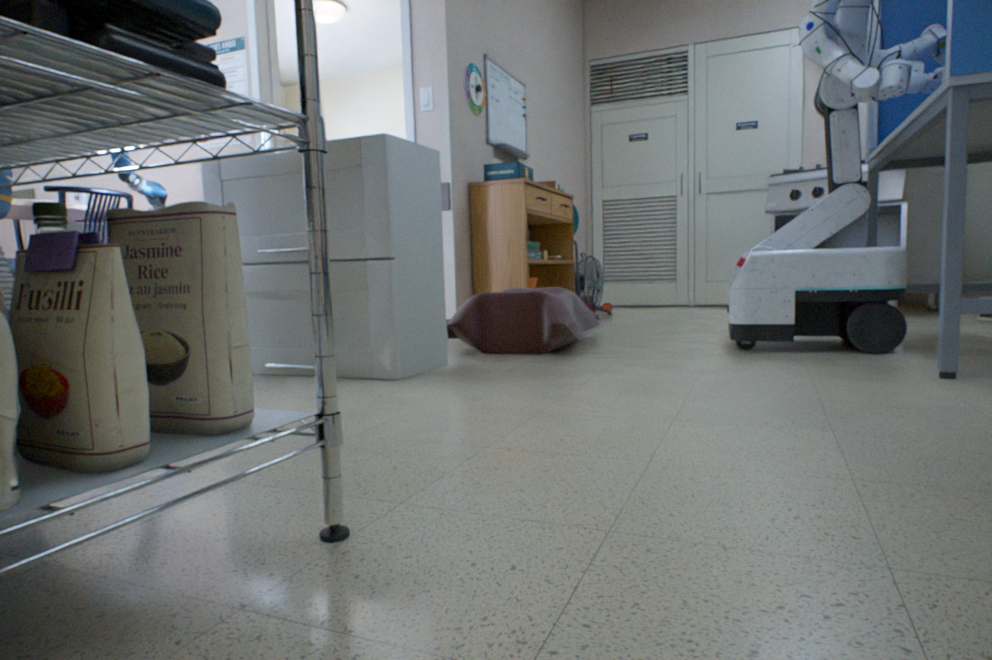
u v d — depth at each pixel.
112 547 0.789
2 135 0.789
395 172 1.960
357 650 0.557
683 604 0.616
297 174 2.052
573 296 2.816
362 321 2.011
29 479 0.554
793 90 4.782
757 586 0.647
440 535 0.796
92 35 0.559
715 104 5.014
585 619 0.595
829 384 1.708
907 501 0.863
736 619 0.588
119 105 0.669
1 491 0.484
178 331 0.680
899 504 0.853
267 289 2.141
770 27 4.791
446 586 0.666
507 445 1.201
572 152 5.087
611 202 5.404
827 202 2.367
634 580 0.667
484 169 3.284
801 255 2.268
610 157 5.374
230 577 0.700
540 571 0.693
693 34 5.004
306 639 0.576
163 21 0.629
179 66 0.623
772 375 1.872
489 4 3.536
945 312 1.718
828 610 0.598
